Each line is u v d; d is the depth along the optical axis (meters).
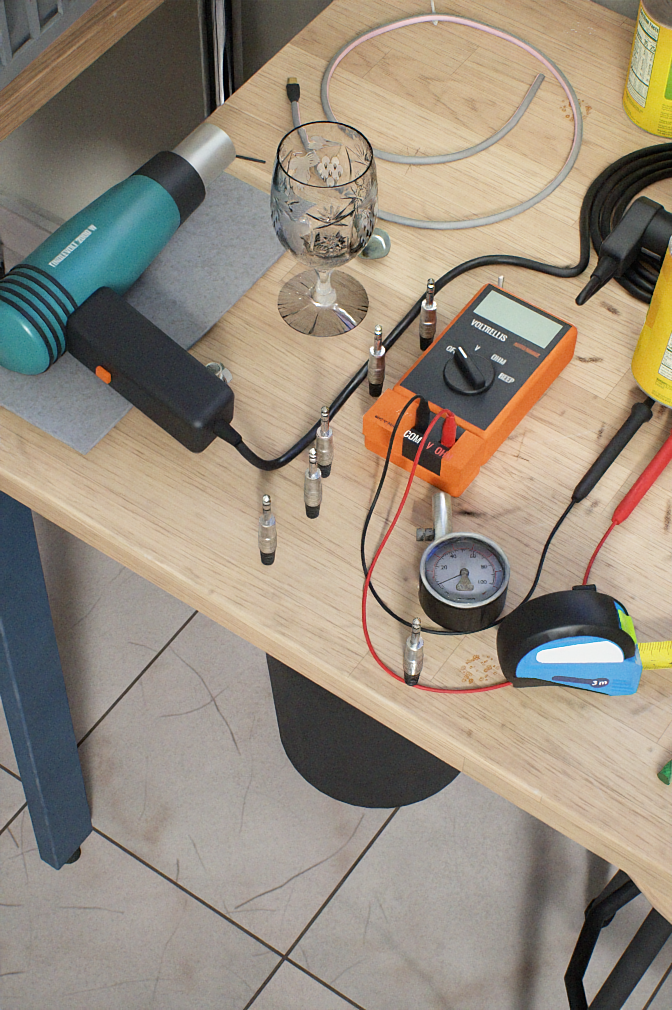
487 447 1.245
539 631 1.104
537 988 1.828
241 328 1.331
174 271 1.345
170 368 1.239
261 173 1.421
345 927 1.862
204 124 1.365
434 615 1.182
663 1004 1.821
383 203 1.404
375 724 1.768
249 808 1.936
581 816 1.115
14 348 1.250
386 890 1.885
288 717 1.862
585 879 1.895
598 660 1.126
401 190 1.412
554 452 1.271
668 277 1.230
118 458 1.263
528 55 1.501
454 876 1.895
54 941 1.849
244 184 1.397
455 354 1.262
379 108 1.463
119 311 1.261
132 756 1.969
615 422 1.287
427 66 1.492
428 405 1.222
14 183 2.294
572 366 1.315
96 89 2.064
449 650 1.180
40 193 2.275
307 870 1.897
